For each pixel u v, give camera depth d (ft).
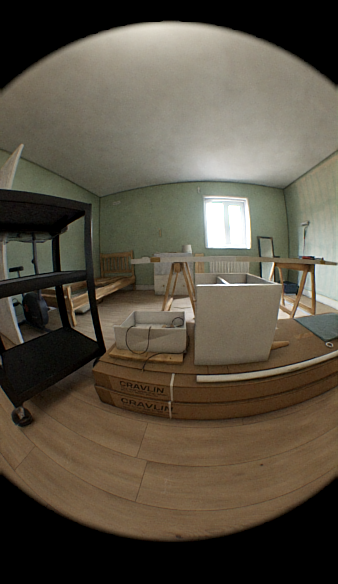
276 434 0.979
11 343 2.709
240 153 5.306
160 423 1.555
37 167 4.021
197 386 1.506
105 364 1.888
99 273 11.187
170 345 2.121
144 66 1.089
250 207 8.799
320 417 0.825
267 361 1.695
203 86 1.855
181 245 10.072
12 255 3.849
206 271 10.101
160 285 9.243
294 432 0.864
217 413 1.505
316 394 1.222
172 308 6.829
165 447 1.151
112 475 0.642
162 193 9.618
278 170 5.859
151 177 8.373
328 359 1.224
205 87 1.886
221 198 9.245
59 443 0.830
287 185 7.224
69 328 3.289
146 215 10.076
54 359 1.964
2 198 0.809
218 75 1.320
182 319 3.030
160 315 3.119
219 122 3.473
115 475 0.652
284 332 2.354
